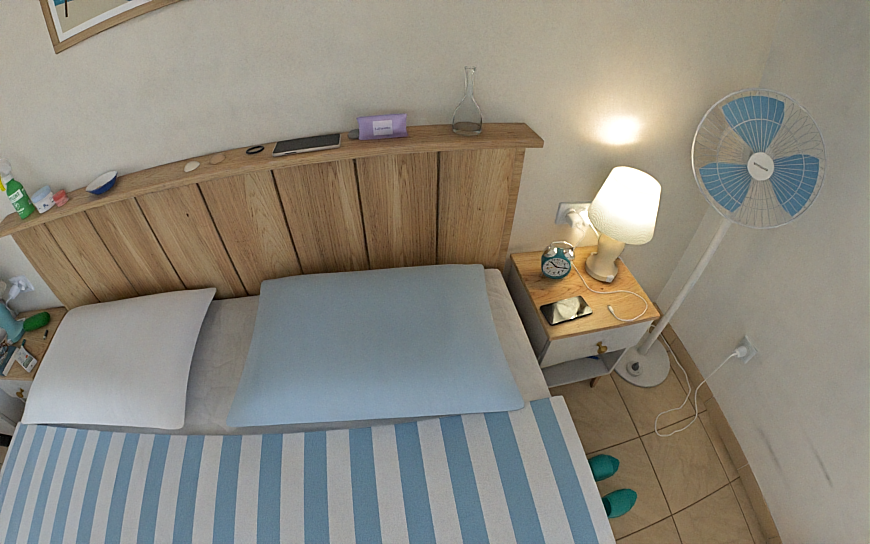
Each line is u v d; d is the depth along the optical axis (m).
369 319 0.784
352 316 0.789
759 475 0.837
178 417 0.657
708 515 0.859
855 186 0.495
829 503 0.511
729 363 1.059
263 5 0.552
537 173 0.941
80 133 0.618
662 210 1.100
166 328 0.775
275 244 0.918
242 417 0.662
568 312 0.945
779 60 0.635
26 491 0.481
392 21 0.623
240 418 0.662
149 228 0.804
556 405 0.739
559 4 0.617
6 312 0.801
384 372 0.691
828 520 0.495
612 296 0.994
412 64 0.696
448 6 0.612
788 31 0.559
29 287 0.882
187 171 0.688
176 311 0.822
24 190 0.614
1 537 0.369
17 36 0.387
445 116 0.795
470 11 0.623
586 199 1.027
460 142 0.721
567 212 1.027
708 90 0.773
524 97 0.778
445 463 0.658
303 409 0.668
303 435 0.700
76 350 0.691
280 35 0.604
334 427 0.728
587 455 1.106
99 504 0.520
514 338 0.891
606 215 0.874
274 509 0.581
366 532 0.559
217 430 0.707
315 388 0.670
